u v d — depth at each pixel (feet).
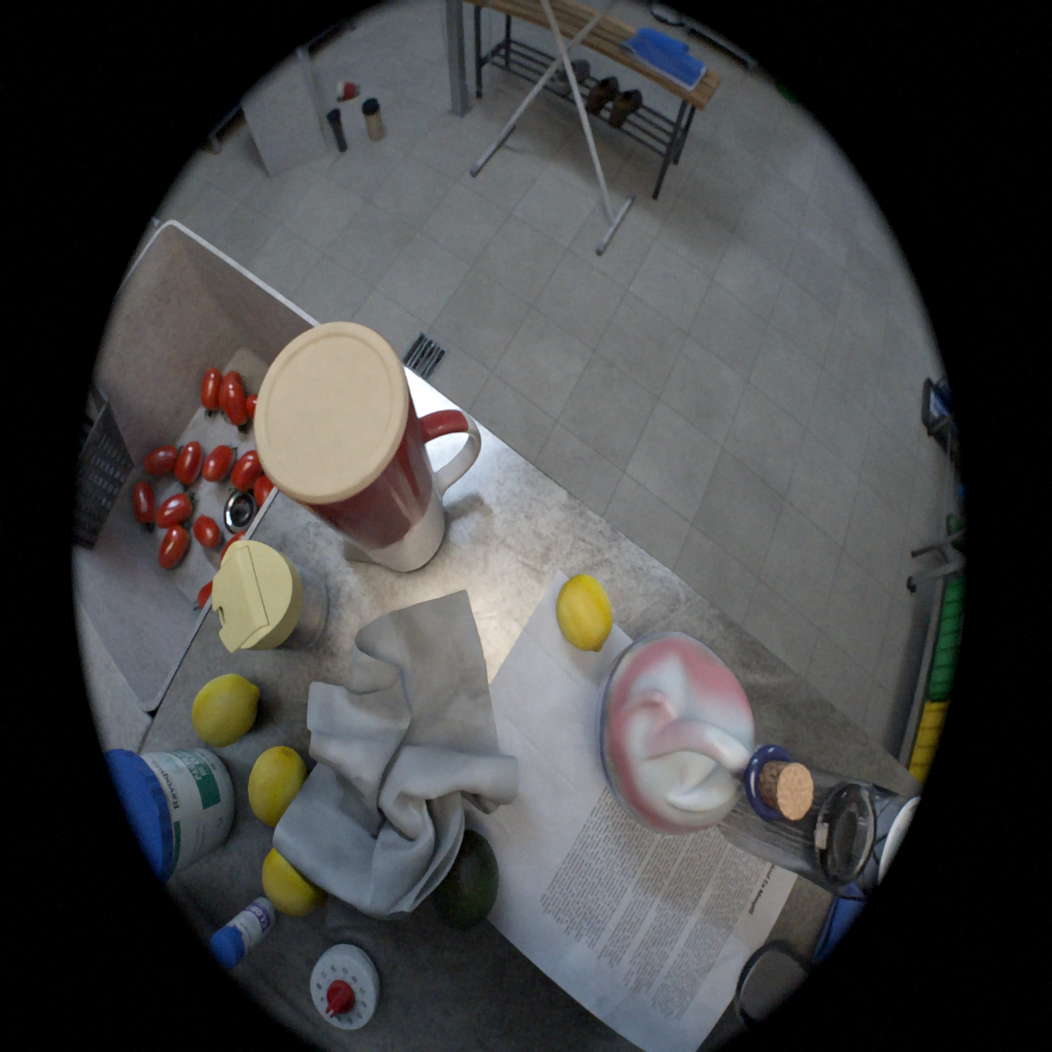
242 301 2.175
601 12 3.610
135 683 1.493
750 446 5.015
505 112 6.036
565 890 1.340
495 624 1.512
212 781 1.241
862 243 6.000
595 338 5.208
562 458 4.854
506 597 1.534
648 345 5.230
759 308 5.476
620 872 1.359
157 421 2.497
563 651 1.503
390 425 0.836
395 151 5.759
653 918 1.330
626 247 5.548
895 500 5.001
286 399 0.845
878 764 1.463
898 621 4.656
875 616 4.654
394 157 5.730
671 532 4.734
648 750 0.993
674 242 5.624
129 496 2.493
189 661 1.424
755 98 6.648
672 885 1.355
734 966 1.297
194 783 1.150
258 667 1.437
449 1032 1.221
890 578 4.767
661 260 5.537
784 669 1.528
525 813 1.387
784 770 0.790
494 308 5.227
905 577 4.784
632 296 5.376
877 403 5.298
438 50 6.379
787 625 4.579
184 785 1.101
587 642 1.365
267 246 5.313
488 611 1.520
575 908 1.329
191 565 2.554
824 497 4.936
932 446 5.244
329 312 5.117
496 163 5.772
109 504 1.949
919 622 4.670
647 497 4.806
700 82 4.508
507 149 5.847
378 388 0.859
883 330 5.608
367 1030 1.203
